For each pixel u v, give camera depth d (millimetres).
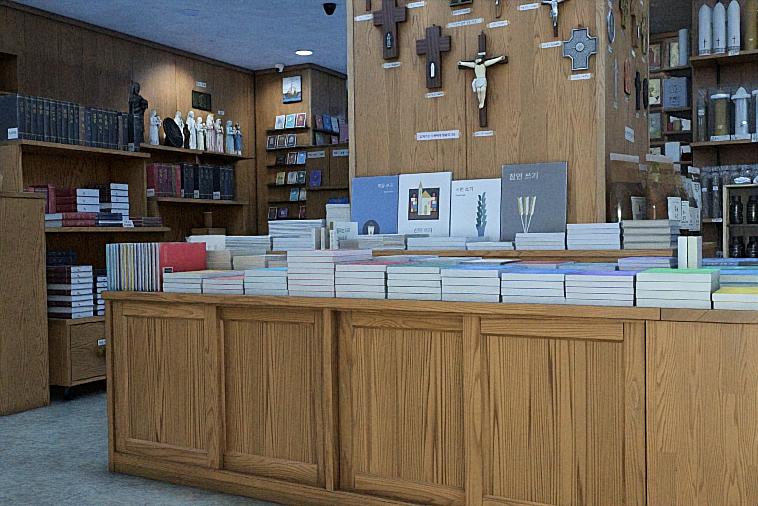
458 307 1848
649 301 1647
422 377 1954
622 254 2146
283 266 2385
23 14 6602
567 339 1746
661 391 1636
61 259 3773
